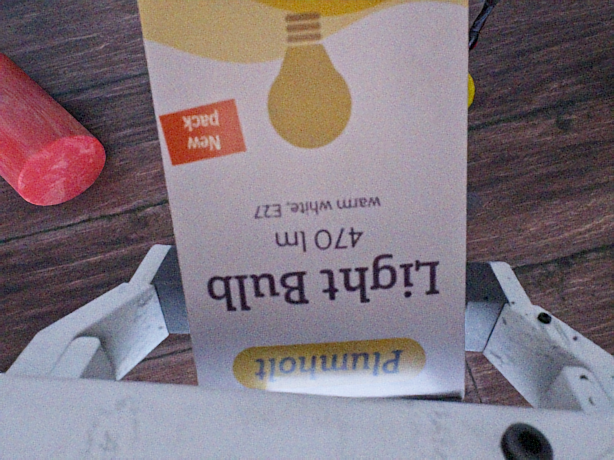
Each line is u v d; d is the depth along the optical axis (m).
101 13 0.360
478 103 0.321
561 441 0.054
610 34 0.325
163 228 0.318
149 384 0.062
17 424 0.055
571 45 0.325
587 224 0.298
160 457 0.052
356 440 0.054
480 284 0.094
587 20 0.329
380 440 0.054
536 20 0.332
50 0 0.366
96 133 0.337
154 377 0.297
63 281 0.315
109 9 0.360
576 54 0.324
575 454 0.053
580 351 0.076
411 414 0.058
